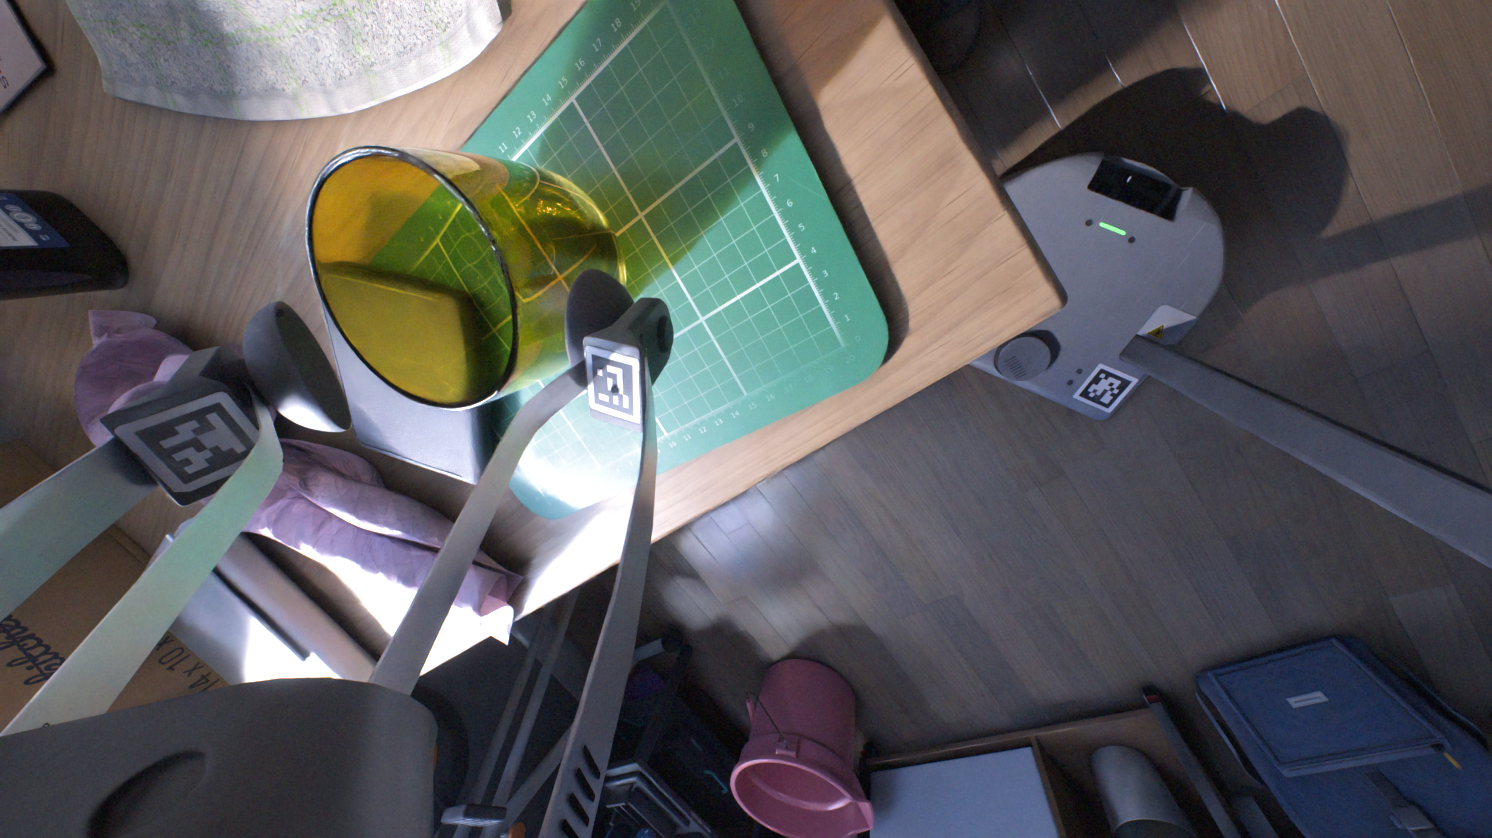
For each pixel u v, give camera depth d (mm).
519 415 102
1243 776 1079
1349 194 646
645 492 80
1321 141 633
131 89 236
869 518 1073
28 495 81
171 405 100
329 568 391
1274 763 802
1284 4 593
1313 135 633
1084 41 657
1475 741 724
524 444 104
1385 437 746
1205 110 651
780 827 1180
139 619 65
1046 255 640
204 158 248
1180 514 881
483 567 323
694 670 1479
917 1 605
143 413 97
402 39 189
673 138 177
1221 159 667
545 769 1114
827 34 154
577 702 1529
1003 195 160
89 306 332
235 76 216
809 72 160
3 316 370
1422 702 768
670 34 163
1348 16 583
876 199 170
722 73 164
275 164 237
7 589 75
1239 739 897
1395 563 815
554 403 115
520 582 325
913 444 970
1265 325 730
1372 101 606
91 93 251
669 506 258
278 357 118
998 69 694
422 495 315
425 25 184
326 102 209
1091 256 627
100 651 60
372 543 286
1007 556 1016
